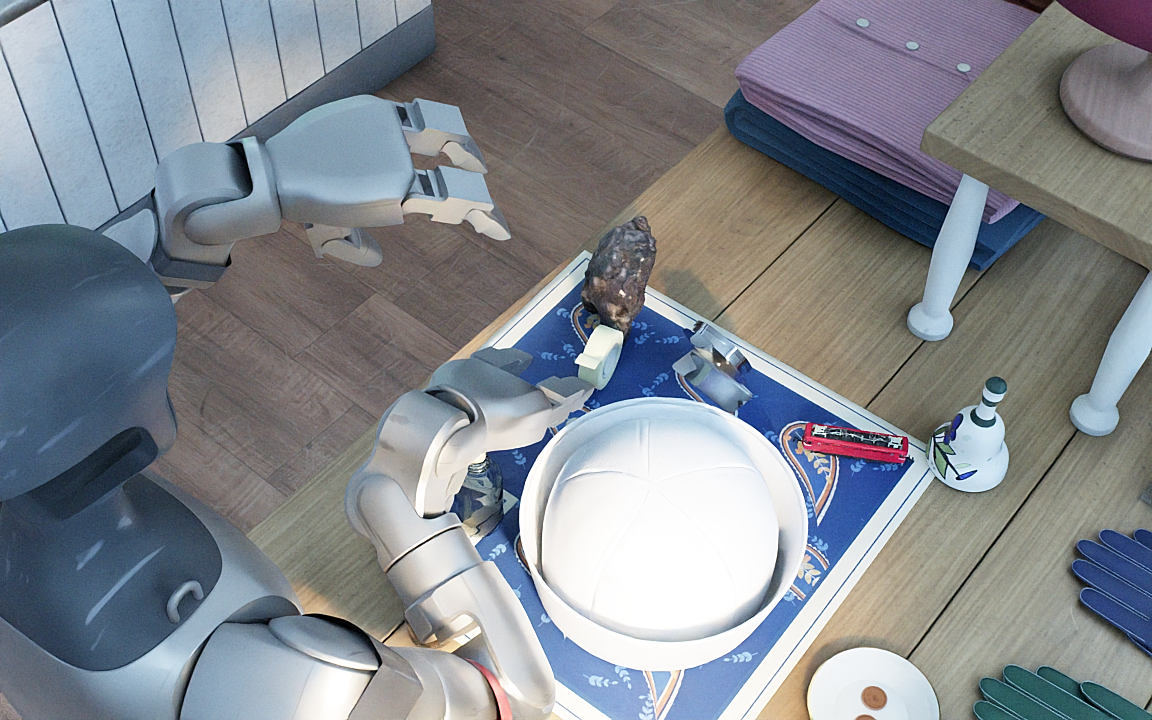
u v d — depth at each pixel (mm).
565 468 1085
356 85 2639
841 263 1361
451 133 907
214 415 2204
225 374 2256
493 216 906
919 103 1347
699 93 2712
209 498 2106
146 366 630
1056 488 1198
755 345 1294
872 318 1317
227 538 764
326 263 2413
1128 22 968
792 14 2874
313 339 2305
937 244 1228
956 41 1414
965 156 1103
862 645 1101
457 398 959
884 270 1356
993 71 1159
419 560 894
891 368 1279
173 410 675
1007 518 1178
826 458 1214
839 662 1075
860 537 1164
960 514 1180
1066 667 1091
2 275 603
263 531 1159
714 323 1310
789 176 1437
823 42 1410
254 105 2447
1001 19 1434
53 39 2033
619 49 2792
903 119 1331
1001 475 1192
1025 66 1163
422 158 2583
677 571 1009
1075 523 1176
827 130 1362
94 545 704
